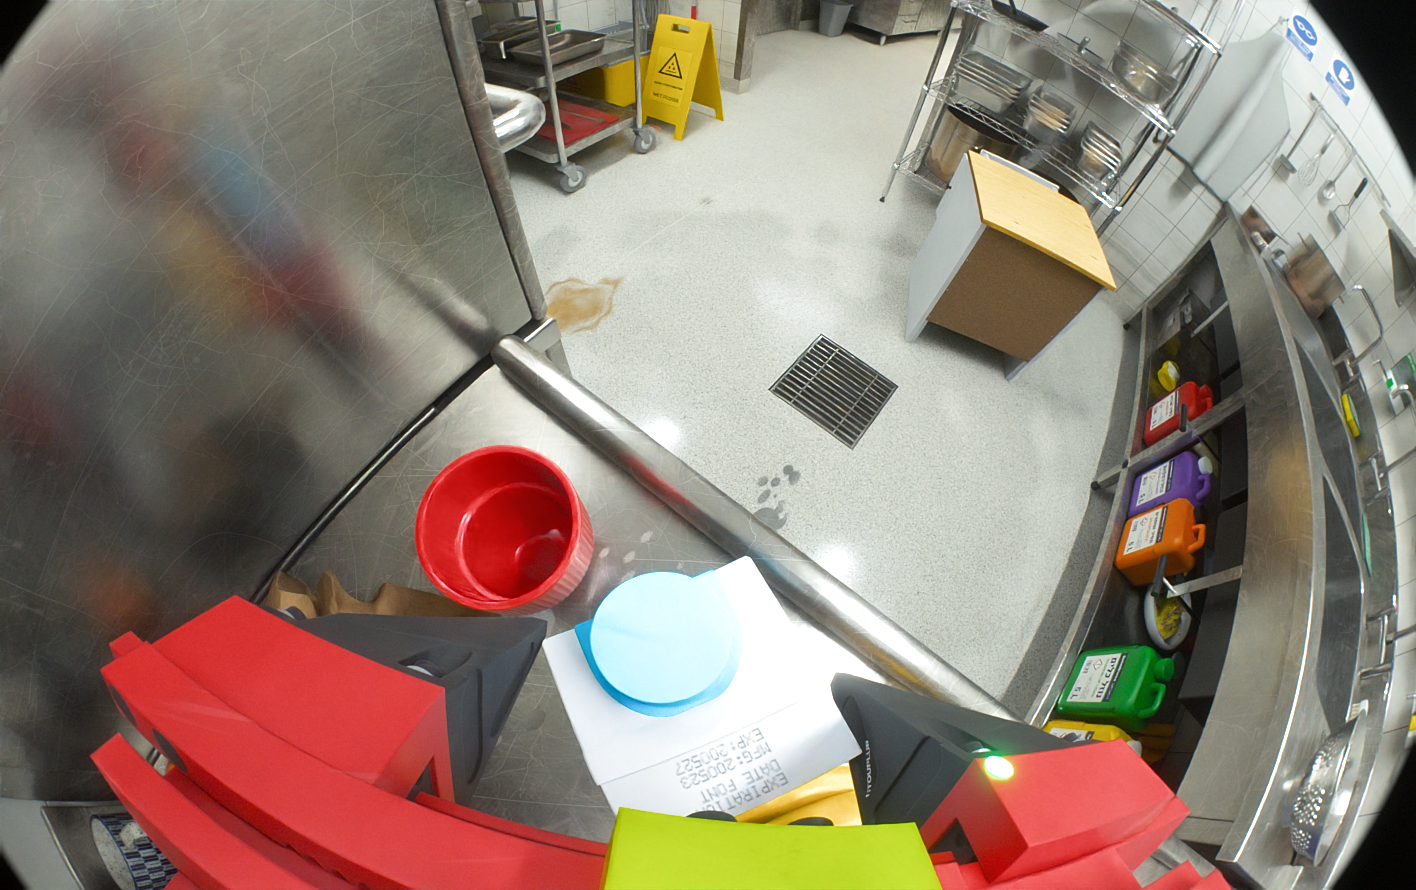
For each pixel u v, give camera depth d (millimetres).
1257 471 505
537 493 273
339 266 207
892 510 1234
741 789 88
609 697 102
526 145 1574
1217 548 590
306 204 166
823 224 1686
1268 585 367
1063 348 1504
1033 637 1082
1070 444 1332
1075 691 784
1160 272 1293
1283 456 429
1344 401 415
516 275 331
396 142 182
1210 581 532
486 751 77
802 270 1574
